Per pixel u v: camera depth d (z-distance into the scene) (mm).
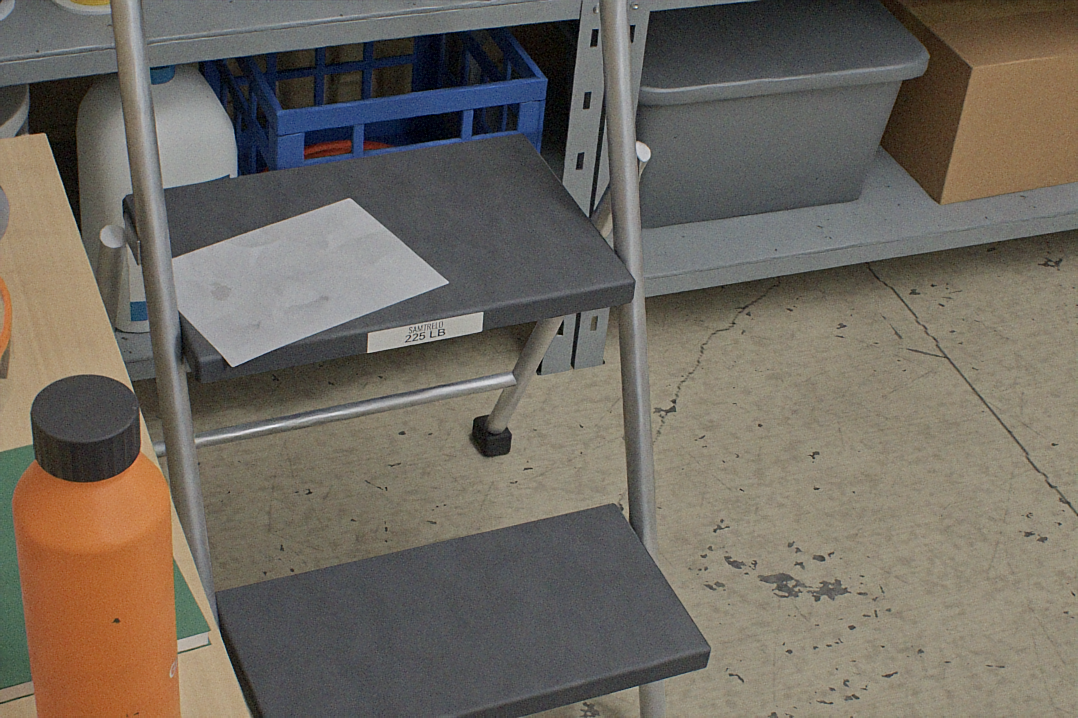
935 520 2199
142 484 896
